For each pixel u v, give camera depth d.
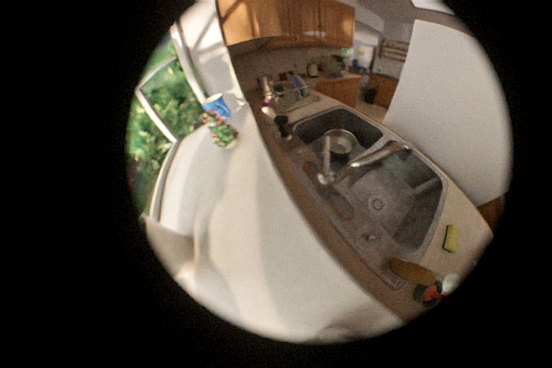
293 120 0.582
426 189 0.371
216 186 0.165
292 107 0.684
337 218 0.262
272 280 0.076
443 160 0.504
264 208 0.147
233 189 0.164
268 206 0.149
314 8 0.617
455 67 0.204
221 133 0.197
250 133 0.273
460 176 0.389
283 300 0.056
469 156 0.307
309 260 0.100
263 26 0.274
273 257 0.099
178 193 0.135
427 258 0.134
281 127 0.419
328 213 0.272
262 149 0.231
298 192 0.318
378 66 2.317
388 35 1.502
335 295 0.064
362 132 0.631
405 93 0.577
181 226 0.089
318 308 0.050
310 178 0.333
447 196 0.245
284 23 0.649
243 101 0.437
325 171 0.234
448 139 0.430
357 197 0.469
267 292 0.062
